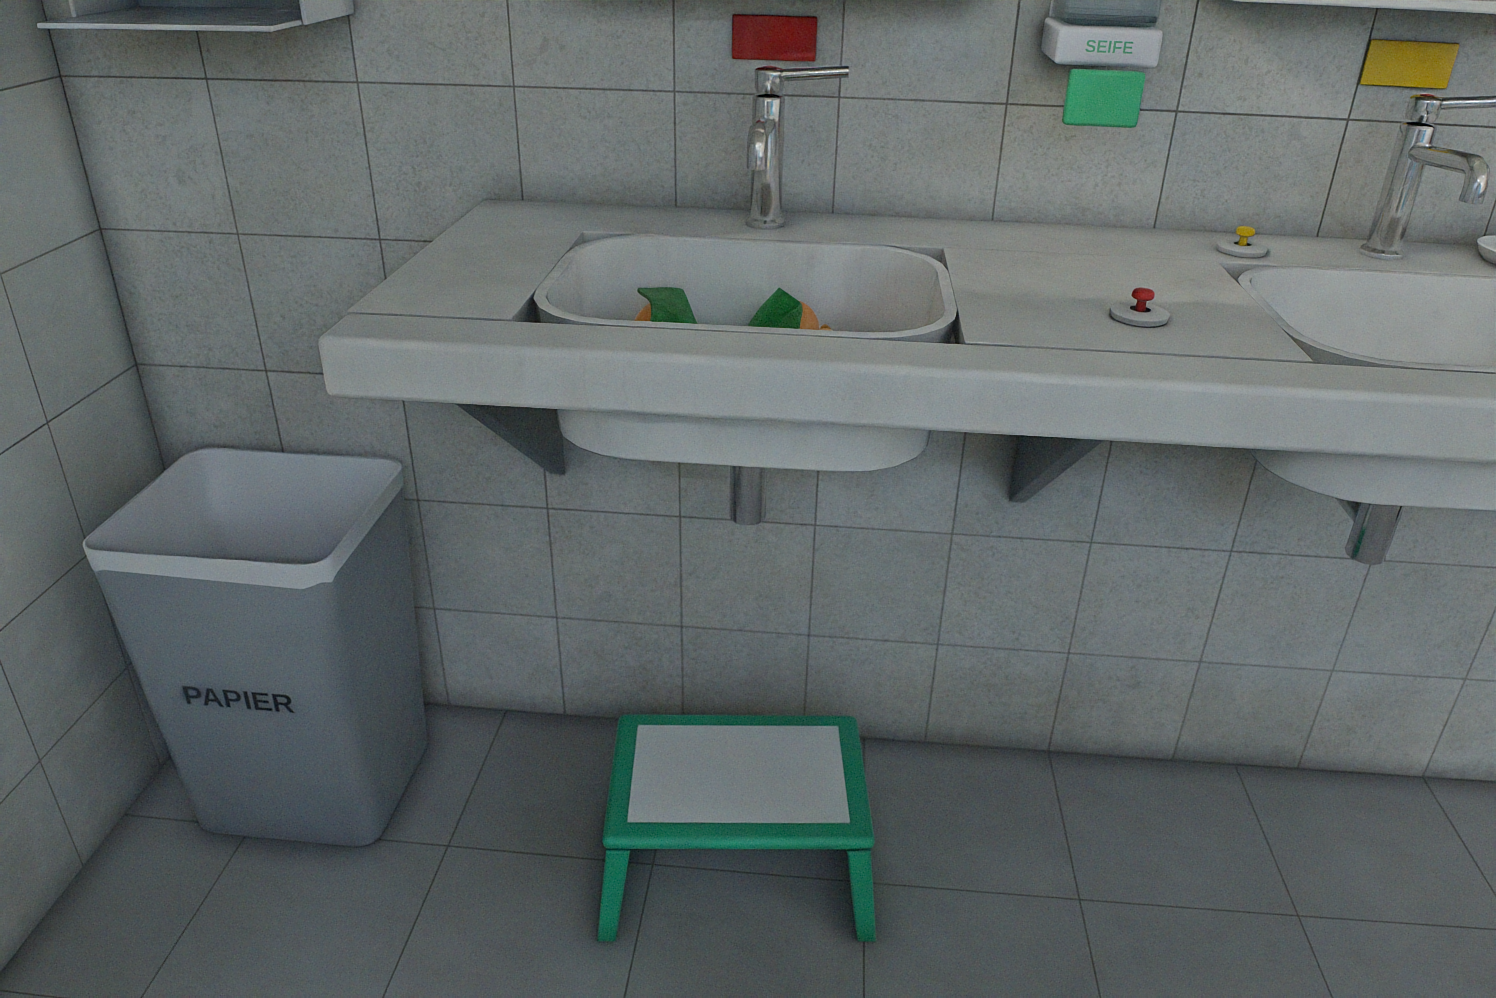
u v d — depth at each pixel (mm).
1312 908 1482
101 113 1384
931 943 1425
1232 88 1249
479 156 1368
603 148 1350
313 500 1567
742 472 1256
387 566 1489
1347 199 1297
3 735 1337
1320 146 1271
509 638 1741
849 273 1249
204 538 1575
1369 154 1270
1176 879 1525
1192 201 1315
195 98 1364
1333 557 1535
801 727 1510
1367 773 1718
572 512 1614
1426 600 1555
